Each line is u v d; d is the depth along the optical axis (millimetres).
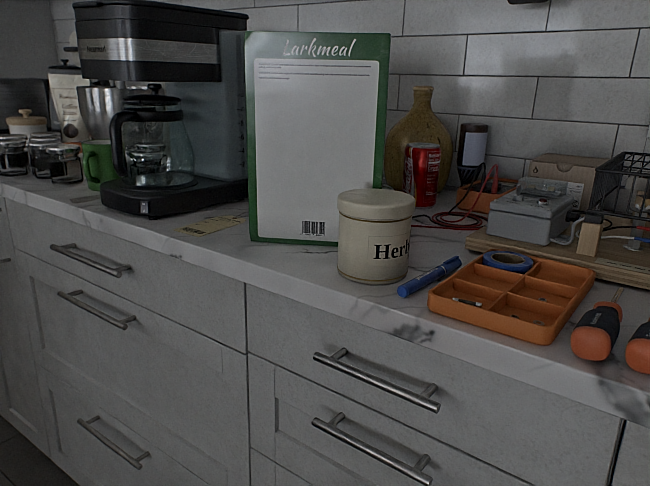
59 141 1169
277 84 689
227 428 890
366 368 661
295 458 795
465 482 610
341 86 680
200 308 852
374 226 596
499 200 735
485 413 570
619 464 495
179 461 1022
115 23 765
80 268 1078
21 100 1781
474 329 519
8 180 1131
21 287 1294
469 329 519
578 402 460
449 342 524
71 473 1397
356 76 674
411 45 1142
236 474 907
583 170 882
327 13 1253
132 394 1094
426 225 871
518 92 1031
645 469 482
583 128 977
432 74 1131
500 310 553
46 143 1133
